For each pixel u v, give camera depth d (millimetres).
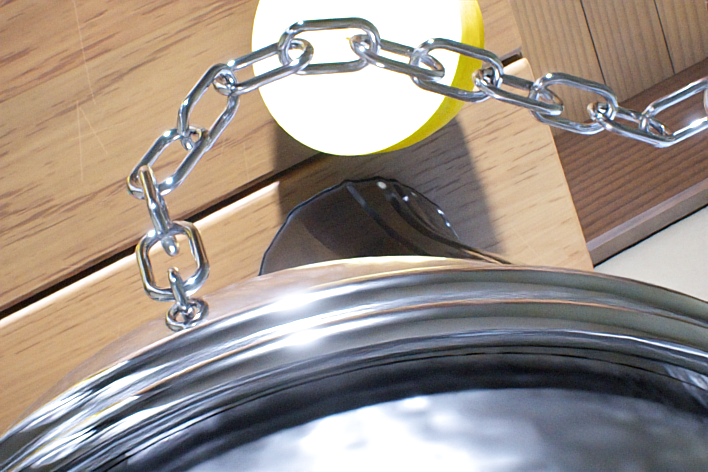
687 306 107
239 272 493
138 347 111
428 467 95
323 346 97
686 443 102
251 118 480
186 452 99
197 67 470
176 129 119
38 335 475
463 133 508
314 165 493
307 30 123
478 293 102
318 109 450
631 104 1245
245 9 470
